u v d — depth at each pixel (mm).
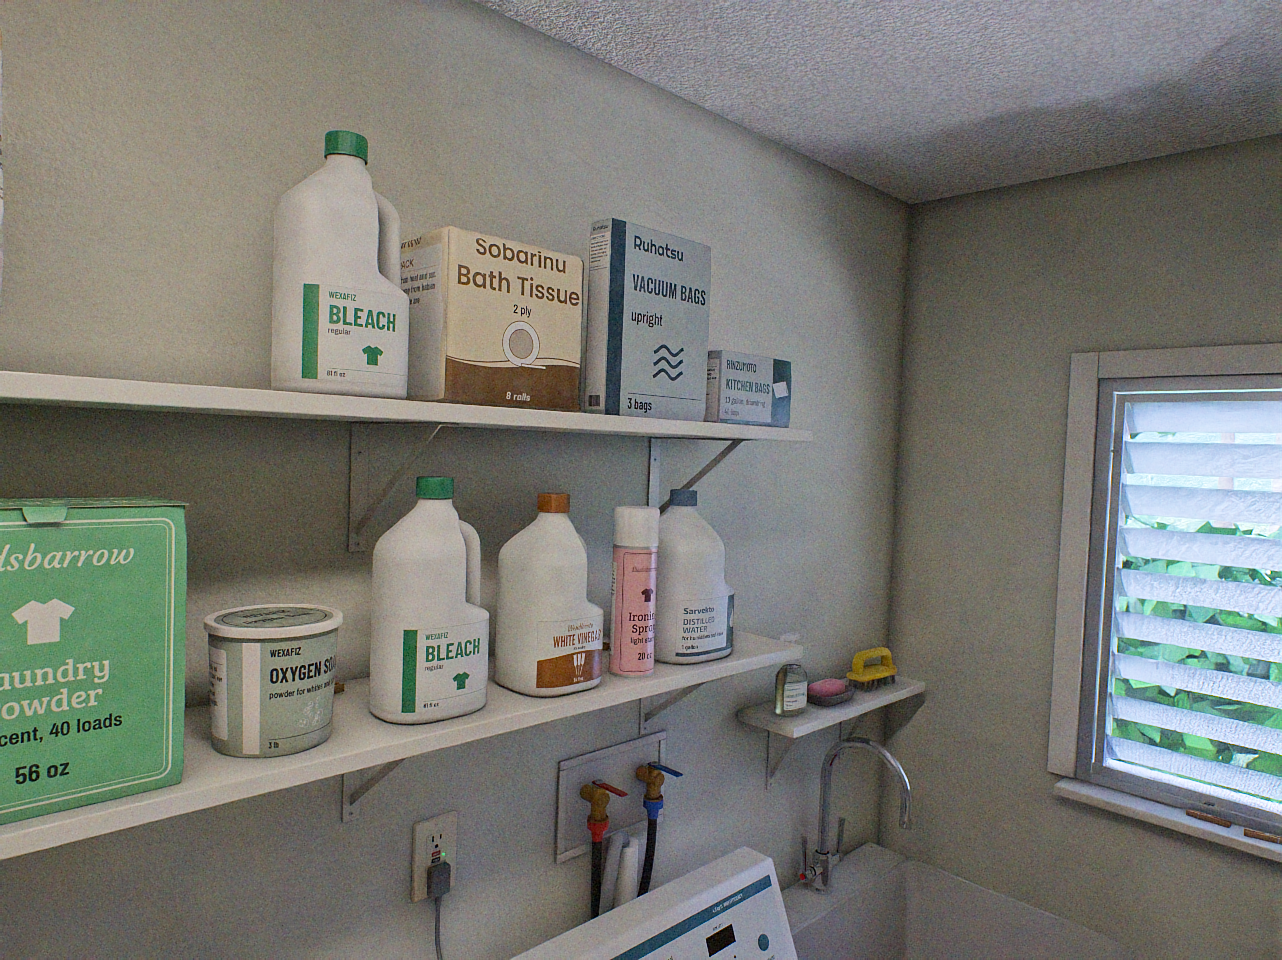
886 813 2121
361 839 1142
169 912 978
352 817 1126
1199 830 1583
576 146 1334
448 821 1231
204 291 967
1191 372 1640
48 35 853
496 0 1189
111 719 723
